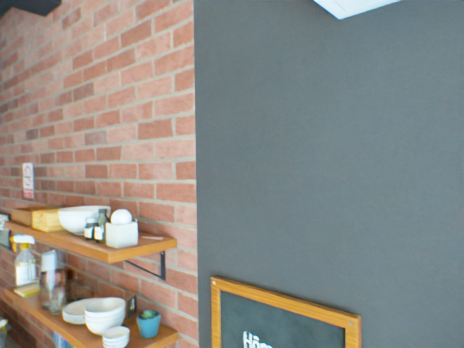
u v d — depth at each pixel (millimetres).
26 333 2182
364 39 734
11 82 2283
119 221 1047
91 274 1586
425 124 660
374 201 727
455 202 630
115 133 1417
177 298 1171
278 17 878
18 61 2192
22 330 2235
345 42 762
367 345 742
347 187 765
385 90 708
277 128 886
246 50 949
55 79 1814
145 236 1210
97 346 1078
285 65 866
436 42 646
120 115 1393
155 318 1126
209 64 1046
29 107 2068
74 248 1121
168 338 1135
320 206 810
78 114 1641
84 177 1616
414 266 678
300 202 845
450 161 634
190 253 1122
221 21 1009
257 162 931
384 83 709
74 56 1661
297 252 854
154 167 1243
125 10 1356
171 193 1181
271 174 901
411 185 679
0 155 2475
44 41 1901
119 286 1426
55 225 1339
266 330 907
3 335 1984
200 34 1069
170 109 1176
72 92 1683
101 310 1216
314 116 816
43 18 1899
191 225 1119
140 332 1131
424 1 658
